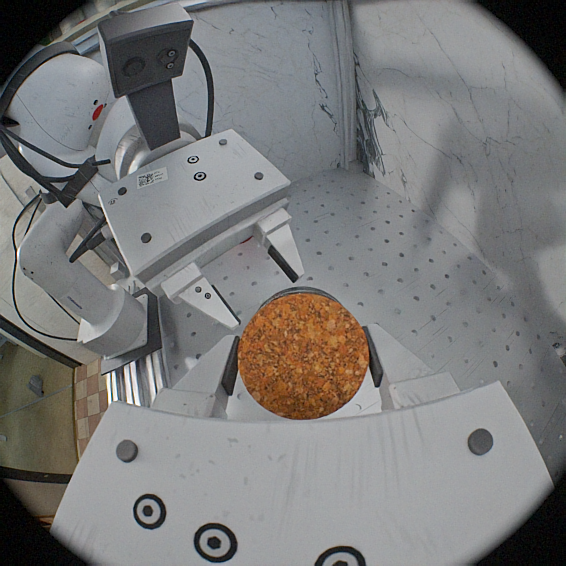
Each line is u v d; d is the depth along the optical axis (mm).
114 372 346
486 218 330
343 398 74
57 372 1182
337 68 424
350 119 547
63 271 231
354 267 439
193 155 127
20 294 618
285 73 411
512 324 285
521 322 280
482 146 259
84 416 952
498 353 267
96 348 325
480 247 375
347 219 529
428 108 319
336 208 563
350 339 76
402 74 312
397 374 64
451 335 314
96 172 137
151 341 371
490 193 295
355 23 288
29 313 704
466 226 392
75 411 973
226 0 208
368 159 607
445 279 381
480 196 322
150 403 332
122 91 67
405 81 319
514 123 171
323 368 76
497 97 169
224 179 125
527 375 221
